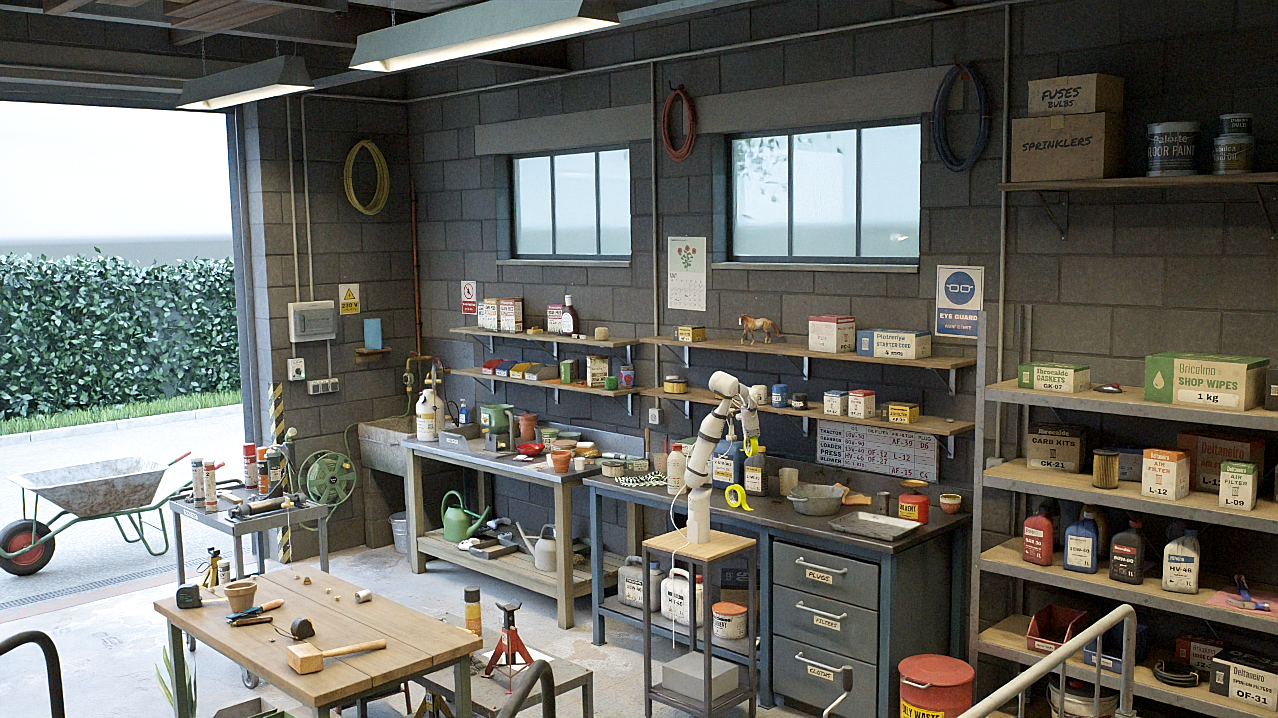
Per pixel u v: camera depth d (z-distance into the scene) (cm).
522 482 693.0
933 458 480.7
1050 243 434.7
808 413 497.5
